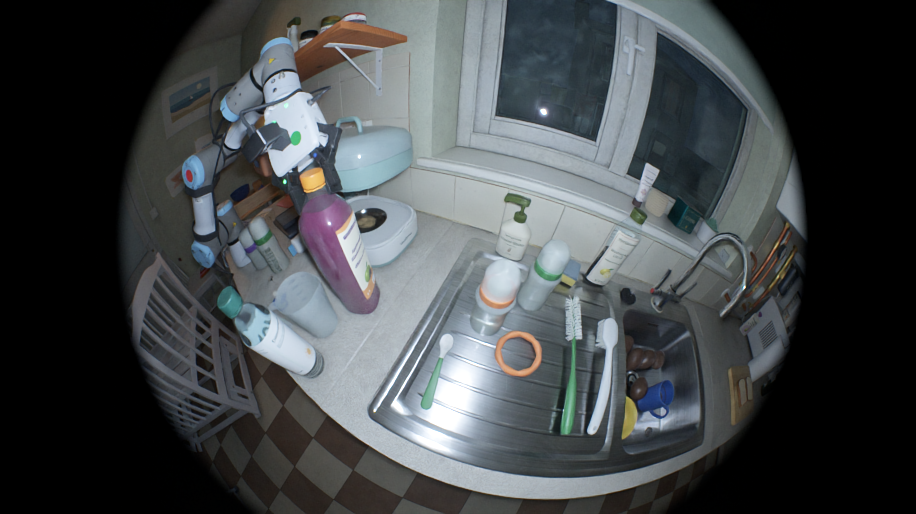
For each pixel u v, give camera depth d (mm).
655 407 202
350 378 244
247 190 1016
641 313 360
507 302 266
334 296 366
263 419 408
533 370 277
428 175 546
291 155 179
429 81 378
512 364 297
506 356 310
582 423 193
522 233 436
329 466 376
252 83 109
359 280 285
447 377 274
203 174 130
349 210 246
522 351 317
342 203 234
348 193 575
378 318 345
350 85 431
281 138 153
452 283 427
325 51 245
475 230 585
